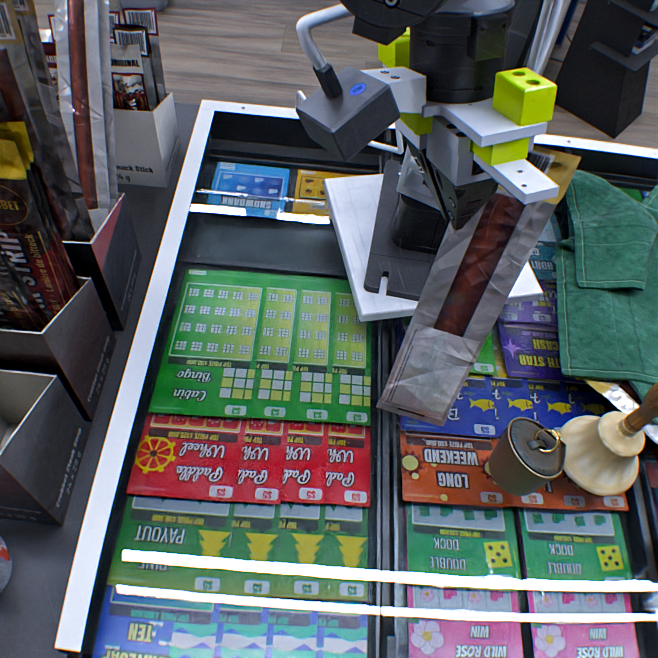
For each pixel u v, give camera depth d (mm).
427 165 407
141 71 672
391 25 259
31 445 470
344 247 685
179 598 513
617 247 689
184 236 733
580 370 618
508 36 491
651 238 691
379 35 266
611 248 691
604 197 736
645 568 548
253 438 601
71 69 575
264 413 611
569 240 711
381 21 260
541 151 394
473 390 650
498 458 535
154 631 494
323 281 736
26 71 411
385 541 550
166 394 618
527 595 550
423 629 515
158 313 630
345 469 589
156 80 768
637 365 613
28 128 450
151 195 797
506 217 427
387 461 594
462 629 517
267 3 2899
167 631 495
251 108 836
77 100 584
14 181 444
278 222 793
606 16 2214
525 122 320
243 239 771
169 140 799
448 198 398
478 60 322
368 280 647
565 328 655
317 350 668
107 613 500
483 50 319
